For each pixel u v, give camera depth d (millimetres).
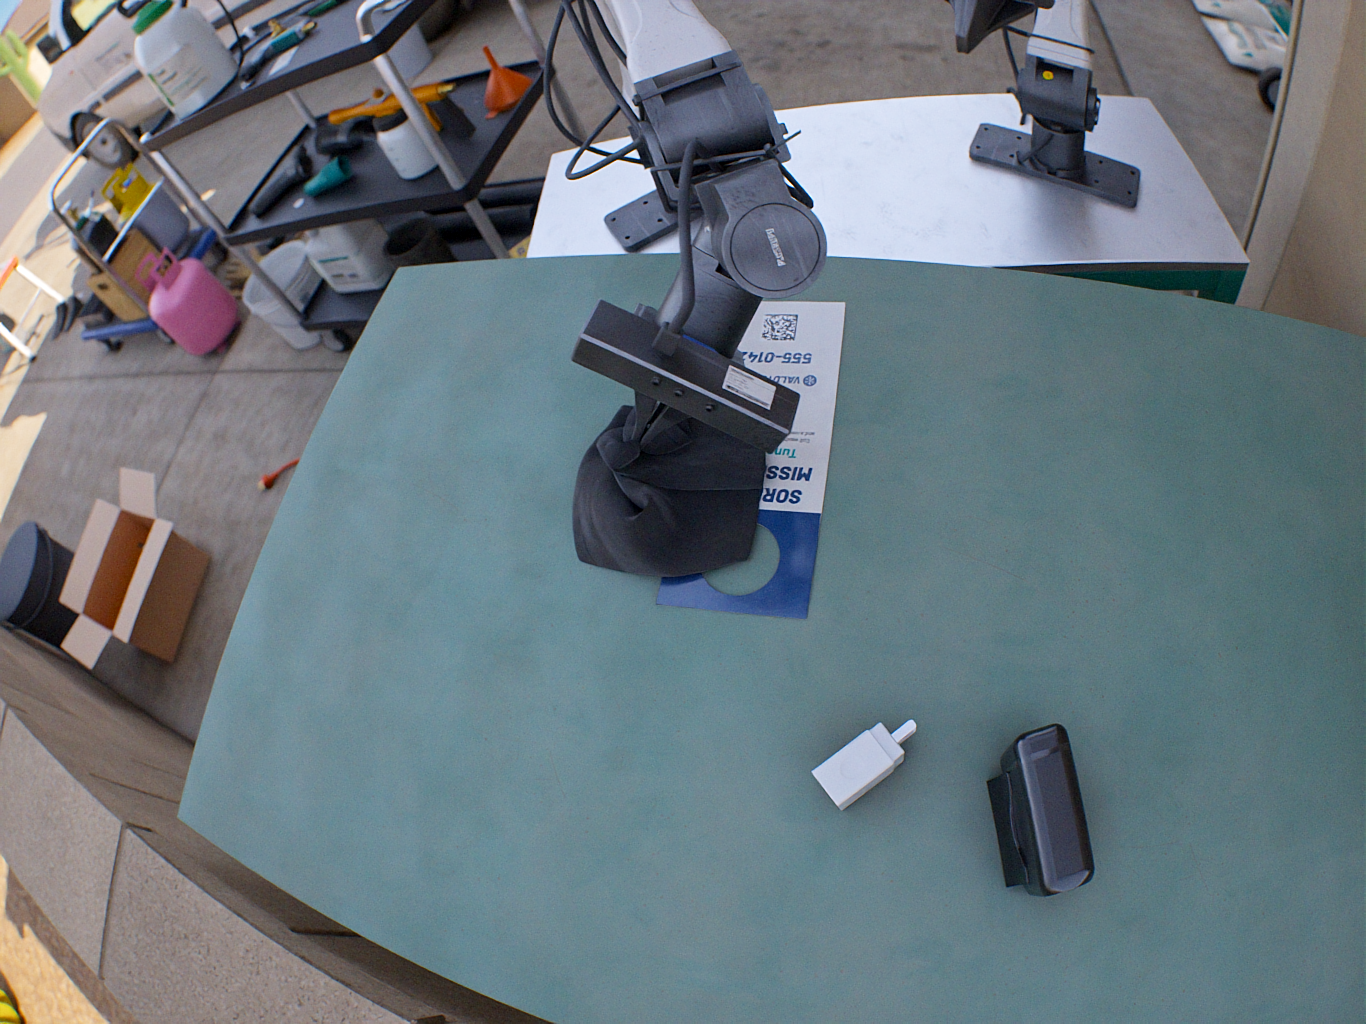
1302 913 306
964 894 406
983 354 577
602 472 589
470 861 501
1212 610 433
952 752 452
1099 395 532
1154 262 622
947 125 775
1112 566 472
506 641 576
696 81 414
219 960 472
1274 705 385
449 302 779
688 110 417
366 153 1473
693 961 432
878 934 410
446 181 1297
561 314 720
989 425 548
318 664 615
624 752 513
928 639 491
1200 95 1593
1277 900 320
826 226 742
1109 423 519
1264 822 352
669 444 592
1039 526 502
